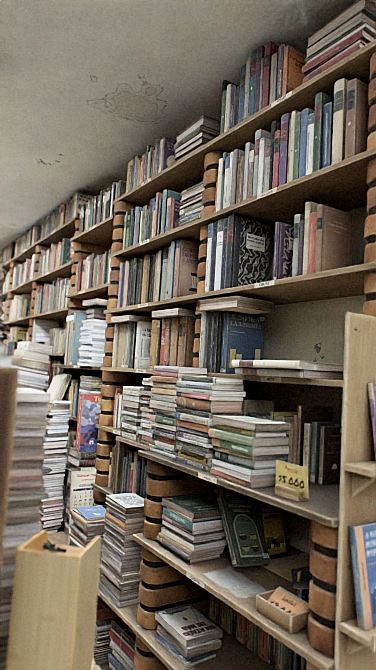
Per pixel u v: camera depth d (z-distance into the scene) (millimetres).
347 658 1176
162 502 1906
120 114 2645
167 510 1875
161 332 2456
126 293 2800
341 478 1196
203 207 2221
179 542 1792
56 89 2441
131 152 3100
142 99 2485
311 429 1629
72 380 3317
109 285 2905
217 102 2472
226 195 2053
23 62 2238
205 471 1670
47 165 3381
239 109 2034
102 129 2823
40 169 3457
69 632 927
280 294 1889
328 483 1575
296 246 1731
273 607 1345
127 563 2091
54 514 3002
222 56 2112
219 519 1786
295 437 1666
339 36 1622
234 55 2101
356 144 1525
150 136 2873
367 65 1539
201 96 2427
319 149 1637
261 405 1946
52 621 934
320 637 1208
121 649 2104
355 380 1232
